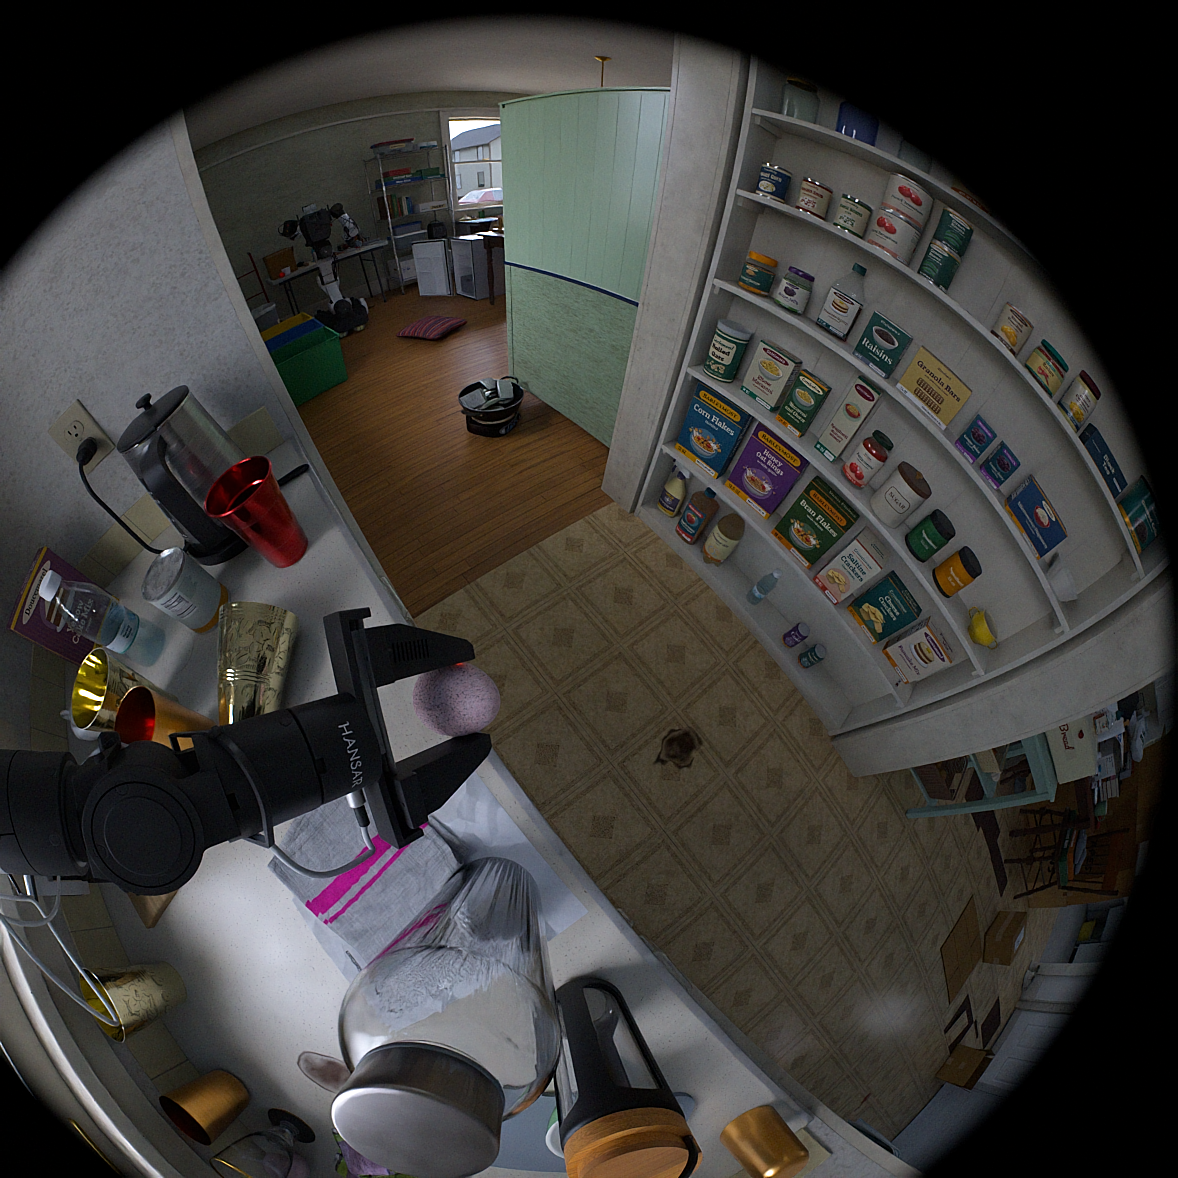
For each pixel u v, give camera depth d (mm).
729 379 837
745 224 425
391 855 308
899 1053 576
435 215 2299
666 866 1099
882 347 400
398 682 371
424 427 1832
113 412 260
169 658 383
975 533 490
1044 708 343
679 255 586
